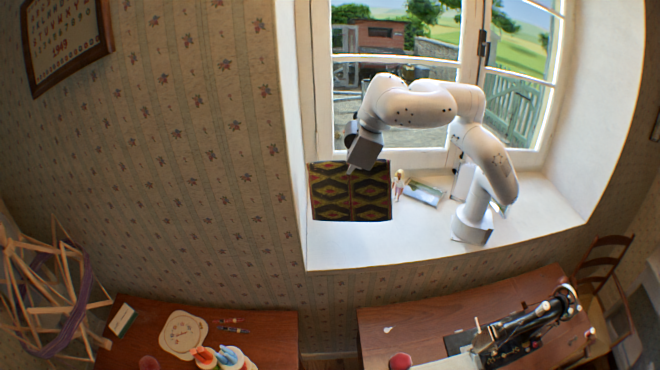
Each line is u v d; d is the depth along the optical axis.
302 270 0.736
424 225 0.872
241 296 0.823
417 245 0.801
